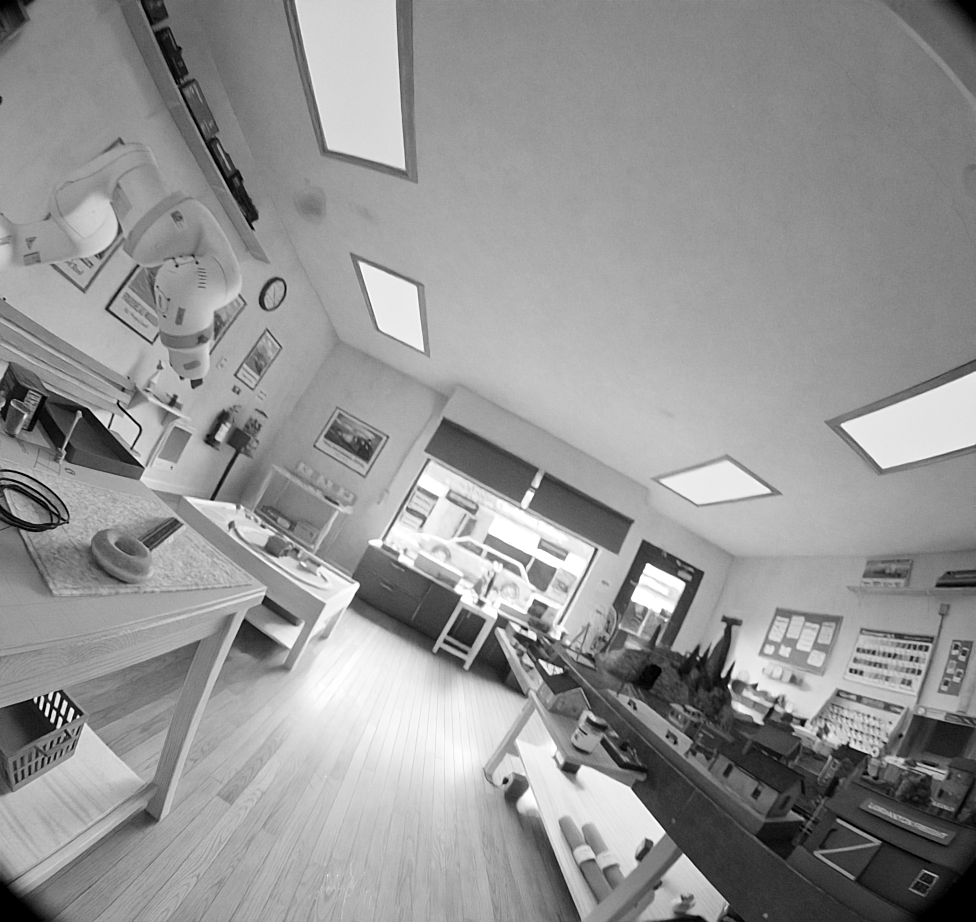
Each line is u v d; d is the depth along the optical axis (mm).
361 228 2450
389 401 4936
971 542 1327
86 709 581
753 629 3722
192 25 856
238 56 1149
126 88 843
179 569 495
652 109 934
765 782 413
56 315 1260
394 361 4800
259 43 1062
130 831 340
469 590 4390
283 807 796
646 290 1790
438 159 1607
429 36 951
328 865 636
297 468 4593
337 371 4965
